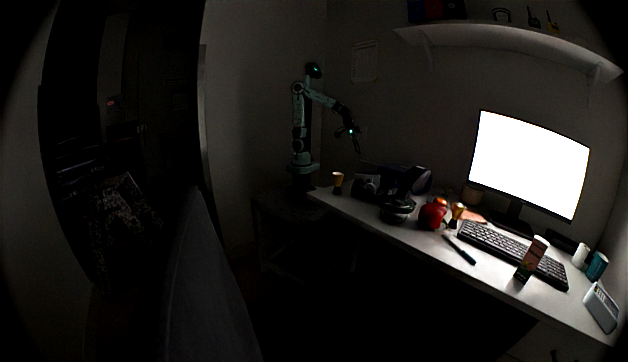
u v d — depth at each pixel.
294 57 1.125
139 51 1.190
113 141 1.244
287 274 1.096
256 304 0.557
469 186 0.694
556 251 0.330
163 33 1.284
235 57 0.885
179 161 2.035
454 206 0.507
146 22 1.044
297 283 1.053
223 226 1.226
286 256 1.450
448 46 0.632
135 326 0.086
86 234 1.184
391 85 0.962
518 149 0.449
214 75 0.856
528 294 0.233
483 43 0.465
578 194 0.260
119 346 0.465
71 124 1.639
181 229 0.193
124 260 1.074
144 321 0.080
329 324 0.500
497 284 0.289
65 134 1.569
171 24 1.287
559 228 0.404
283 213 0.909
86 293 0.520
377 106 1.078
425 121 0.879
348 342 0.446
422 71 0.794
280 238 1.604
